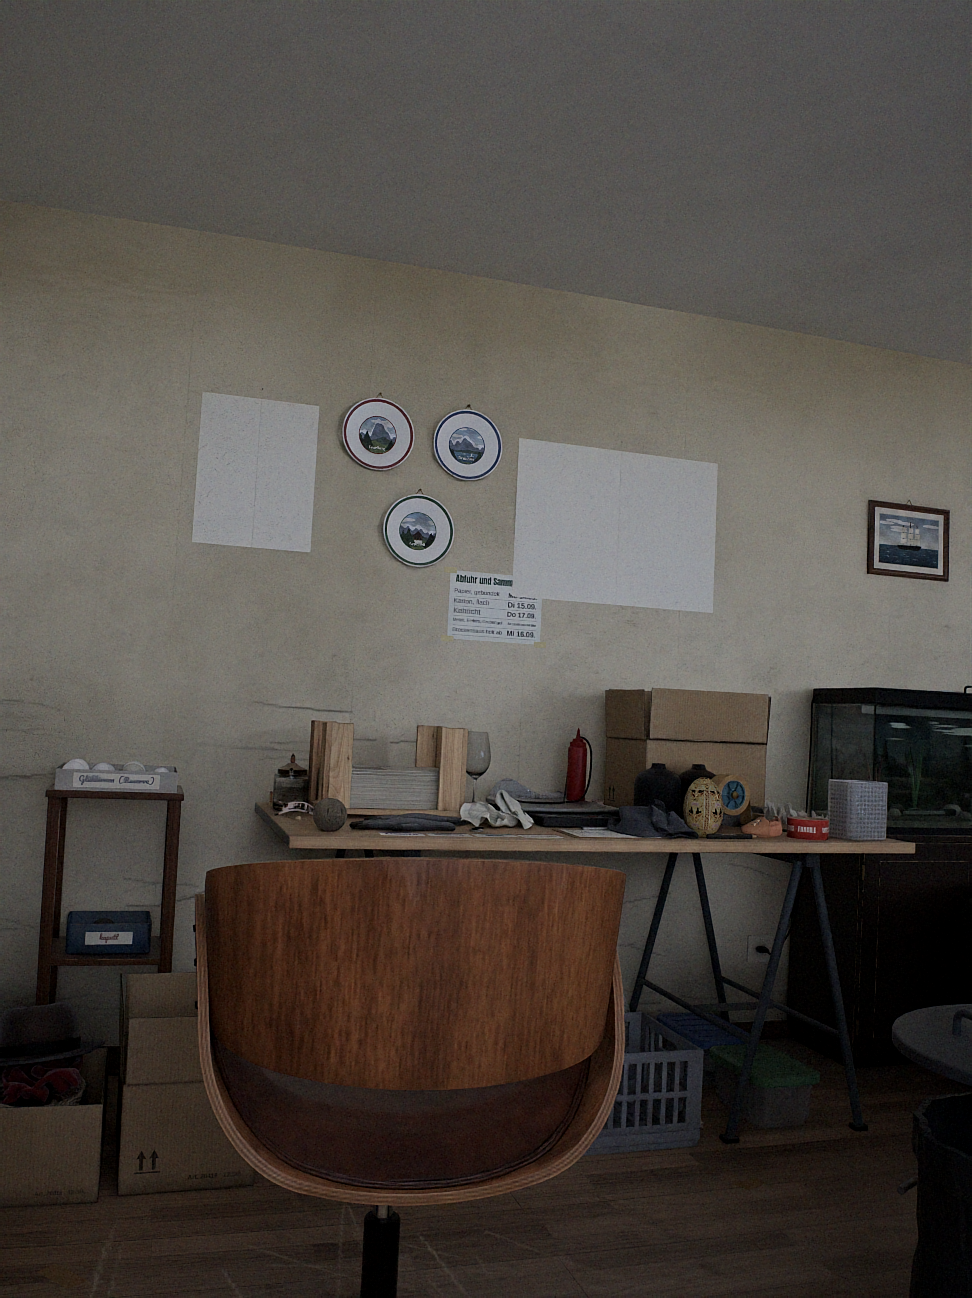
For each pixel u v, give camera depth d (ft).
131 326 10.120
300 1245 6.674
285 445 10.490
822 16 6.724
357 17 6.988
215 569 10.250
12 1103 7.491
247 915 3.877
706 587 11.763
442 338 11.020
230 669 10.248
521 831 8.661
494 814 9.038
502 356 11.202
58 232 9.961
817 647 12.153
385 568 10.735
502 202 9.508
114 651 9.946
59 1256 6.340
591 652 11.341
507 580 11.101
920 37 6.863
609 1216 7.291
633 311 11.672
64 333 9.939
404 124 8.289
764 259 10.390
